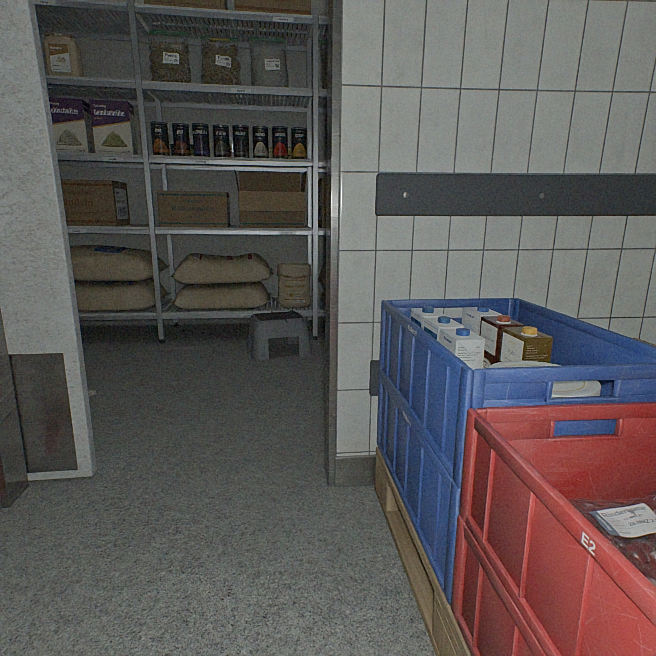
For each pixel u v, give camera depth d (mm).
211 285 3101
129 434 1811
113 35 2978
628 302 1449
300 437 1793
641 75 1289
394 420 1233
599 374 776
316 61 2713
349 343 1379
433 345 904
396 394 1182
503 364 974
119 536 1257
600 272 1414
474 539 740
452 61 1225
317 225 2935
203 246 3390
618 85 1288
